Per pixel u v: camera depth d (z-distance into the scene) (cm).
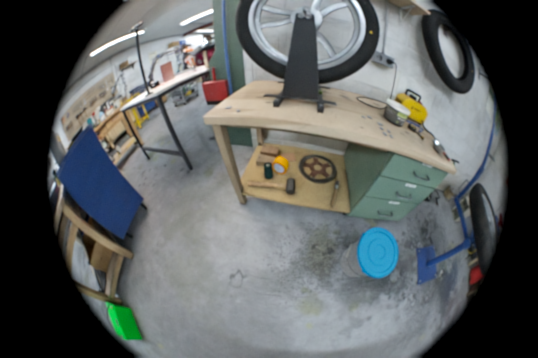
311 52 36.7
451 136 59.4
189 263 71.3
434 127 65.9
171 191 109.2
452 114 46.6
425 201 98.8
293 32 32.0
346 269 71.3
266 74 82.0
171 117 224.9
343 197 89.6
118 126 172.1
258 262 76.8
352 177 90.1
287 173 103.5
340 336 39.6
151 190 108.4
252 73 82.5
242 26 36.5
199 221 92.9
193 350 25.5
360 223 92.3
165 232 83.2
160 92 66.9
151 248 71.9
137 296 39.9
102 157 42.3
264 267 74.8
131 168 129.8
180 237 82.7
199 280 64.7
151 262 64.4
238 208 101.8
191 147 151.8
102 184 43.7
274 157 108.0
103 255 33.0
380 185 59.1
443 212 85.0
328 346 35.5
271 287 66.4
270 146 116.9
